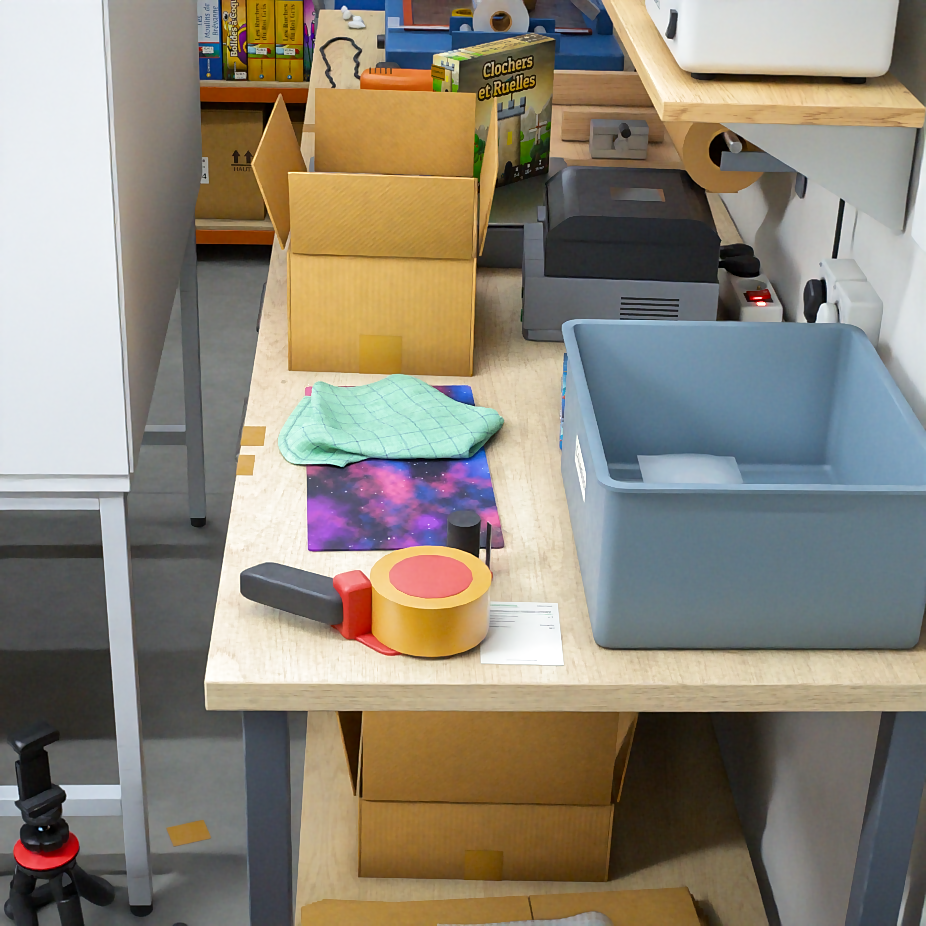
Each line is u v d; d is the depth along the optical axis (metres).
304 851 2.381
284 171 2.166
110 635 2.353
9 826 2.746
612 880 2.348
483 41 3.238
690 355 1.859
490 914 2.230
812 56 1.692
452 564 1.616
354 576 1.592
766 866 2.409
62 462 2.215
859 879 1.717
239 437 2.160
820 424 1.902
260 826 1.635
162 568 3.458
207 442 3.951
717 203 2.730
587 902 2.255
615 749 2.233
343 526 1.781
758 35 1.681
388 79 3.050
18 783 2.328
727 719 2.687
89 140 2.030
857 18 1.677
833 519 1.546
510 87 2.508
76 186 2.054
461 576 1.598
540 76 2.546
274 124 2.177
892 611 1.592
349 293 2.075
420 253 2.046
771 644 1.602
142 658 3.176
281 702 1.549
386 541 1.757
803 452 1.917
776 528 1.547
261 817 1.630
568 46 3.299
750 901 2.318
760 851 2.447
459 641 1.574
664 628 1.590
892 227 1.799
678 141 2.278
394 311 2.085
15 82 1.994
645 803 2.496
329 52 3.482
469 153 2.312
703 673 1.571
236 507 1.816
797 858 2.234
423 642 1.566
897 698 1.574
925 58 1.740
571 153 2.875
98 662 3.160
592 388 1.872
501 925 2.212
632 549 1.551
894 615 1.594
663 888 2.284
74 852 2.374
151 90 2.421
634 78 3.115
